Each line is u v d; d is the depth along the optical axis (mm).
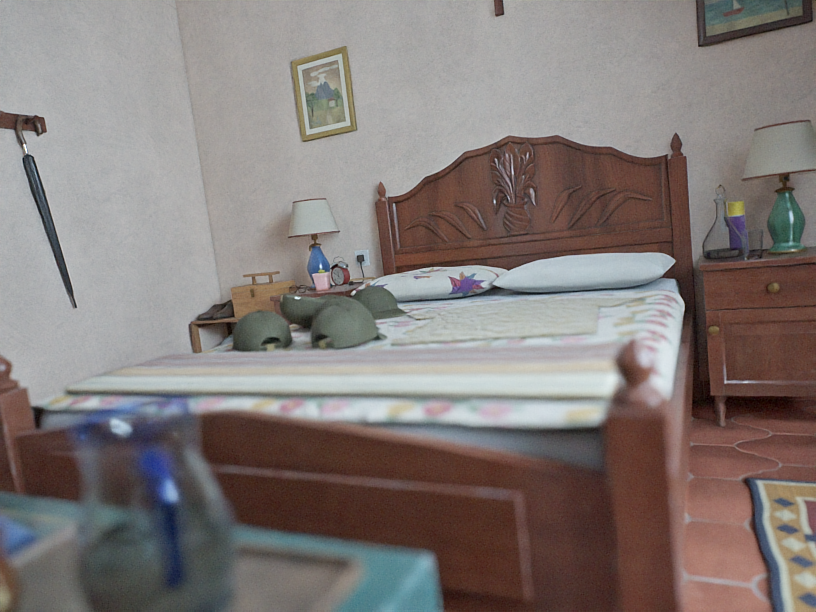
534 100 2693
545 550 831
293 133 3276
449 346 1488
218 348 1889
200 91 3509
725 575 1353
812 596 1237
